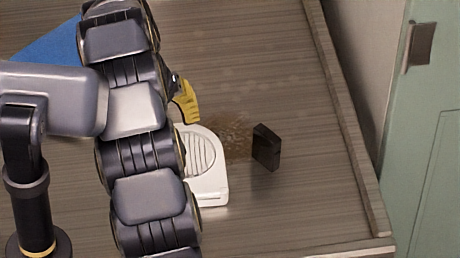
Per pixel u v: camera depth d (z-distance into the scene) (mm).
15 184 860
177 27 1649
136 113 932
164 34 1640
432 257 1709
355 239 1424
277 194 1465
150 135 933
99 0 1060
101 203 1447
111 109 933
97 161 934
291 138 1524
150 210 937
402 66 1385
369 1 1496
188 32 1644
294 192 1468
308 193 1467
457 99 1456
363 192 1452
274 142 1446
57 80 848
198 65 1603
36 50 1591
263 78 1591
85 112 848
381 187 1563
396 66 1411
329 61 1590
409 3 1328
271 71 1600
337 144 1520
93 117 852
